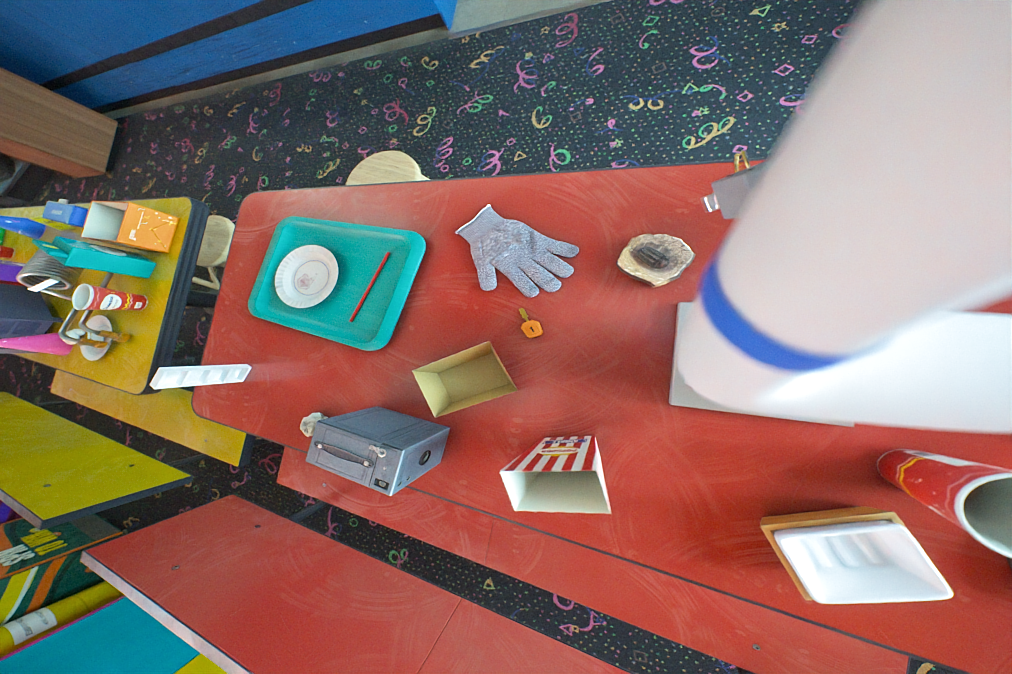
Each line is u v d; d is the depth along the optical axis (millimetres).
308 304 654
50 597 1738
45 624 1552
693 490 410
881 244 60
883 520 324
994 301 338
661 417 431
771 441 389
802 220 73
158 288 876
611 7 1296
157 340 850
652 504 424
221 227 1290
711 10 1164
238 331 744
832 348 89
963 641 320
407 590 655
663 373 436
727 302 111
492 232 536
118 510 2069
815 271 75
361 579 669
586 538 446
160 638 1442
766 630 589
